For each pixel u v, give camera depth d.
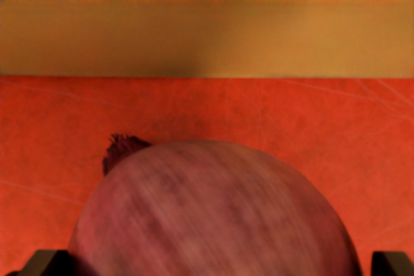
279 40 0.176
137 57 0.188
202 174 0.153
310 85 0.219
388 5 0.149
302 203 0.154
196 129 0.216
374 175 0.217
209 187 0.150
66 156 0.214
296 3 0.147
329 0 0.145
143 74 0.205
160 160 0.161
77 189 0.213
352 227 0.215
